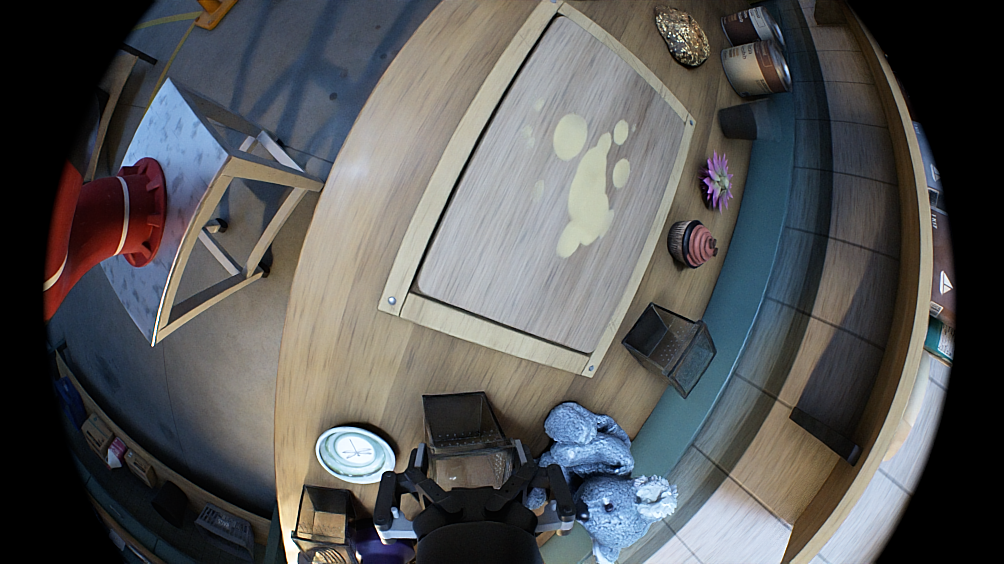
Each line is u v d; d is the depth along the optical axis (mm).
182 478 713
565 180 261
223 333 872
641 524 231
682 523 307
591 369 346
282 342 234
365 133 208
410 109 213
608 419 387
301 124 777
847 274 190
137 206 164
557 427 328
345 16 654
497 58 218
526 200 256
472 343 299
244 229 812
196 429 882
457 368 302
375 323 261
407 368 284
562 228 275
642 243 311
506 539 116
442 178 233
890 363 74
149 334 258
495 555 103
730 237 396
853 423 130
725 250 399
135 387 637
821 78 171
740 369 341
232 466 1012
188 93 206
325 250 227
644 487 257
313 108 772
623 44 244
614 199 283
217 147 250
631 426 439
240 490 1060
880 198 115
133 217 159
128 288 212
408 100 210
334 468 272
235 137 676
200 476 927
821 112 203
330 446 270
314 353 249
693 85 289
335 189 215
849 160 167
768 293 327
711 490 297
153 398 719
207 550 610
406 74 200
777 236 308
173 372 777
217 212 739
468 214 244
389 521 141
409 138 222
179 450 838
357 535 309
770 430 255
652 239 322
